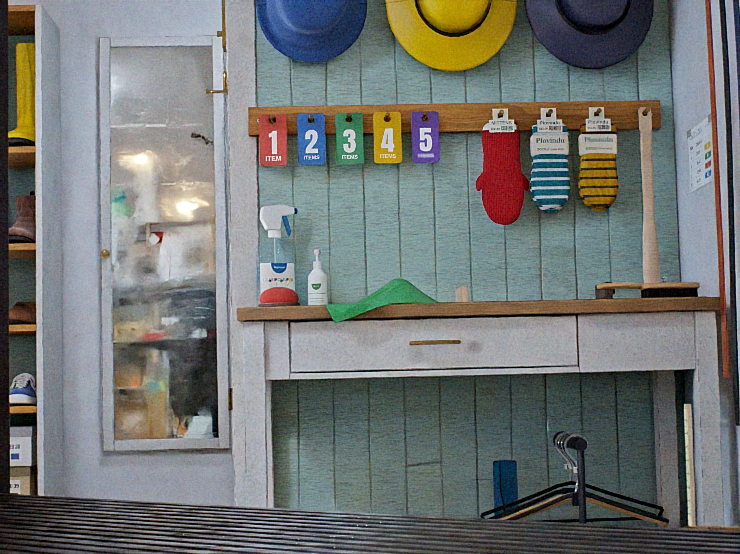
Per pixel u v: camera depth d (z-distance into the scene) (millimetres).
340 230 3473
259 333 3011
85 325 4521
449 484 3433
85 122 4573
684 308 3031
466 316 3055
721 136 3118
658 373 3412
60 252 4501
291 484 3420
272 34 3452
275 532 586
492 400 3452
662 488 3390
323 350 3023
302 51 3443
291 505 3416
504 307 3018
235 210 3462
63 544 564
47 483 4200
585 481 3444
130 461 4492
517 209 3421
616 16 3396
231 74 3489
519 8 3532
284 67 3500
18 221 4351
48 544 558
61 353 4479
